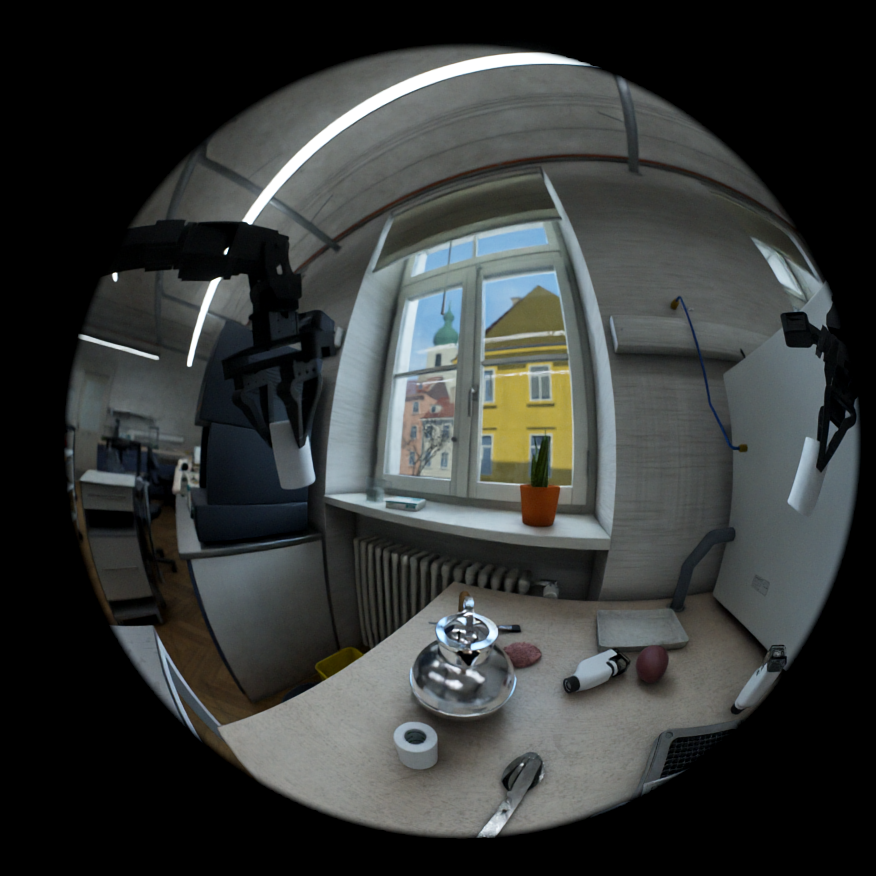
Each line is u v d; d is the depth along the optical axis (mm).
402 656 294
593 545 502
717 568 335
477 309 1073
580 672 212
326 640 775
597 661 226
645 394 501
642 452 493
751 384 232
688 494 422
